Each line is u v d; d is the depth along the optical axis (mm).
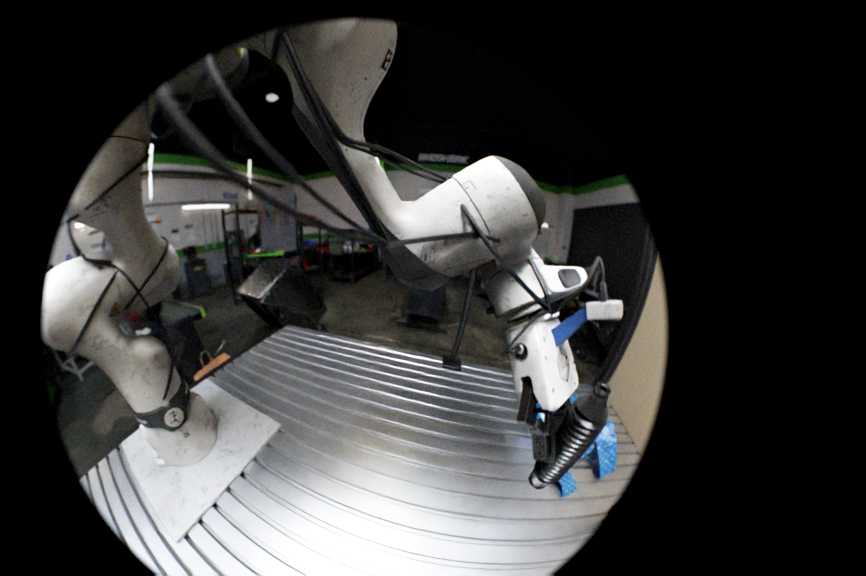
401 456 320
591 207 2334
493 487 235
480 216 135
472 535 171
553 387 137
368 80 82
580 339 1755
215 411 369
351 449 337
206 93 94
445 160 4499
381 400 454
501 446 310
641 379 193
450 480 265
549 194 3541
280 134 4929
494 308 212
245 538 170
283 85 2708
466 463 290
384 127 4568
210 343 2009
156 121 1526
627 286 1630
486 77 1755
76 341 91
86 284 96
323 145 127
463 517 208
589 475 172
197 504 190
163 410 213
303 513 231
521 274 167
